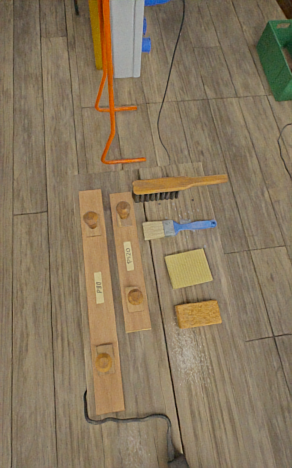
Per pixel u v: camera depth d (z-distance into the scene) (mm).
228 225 1702
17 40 2105
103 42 1452
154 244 771
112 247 761
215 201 1751
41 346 1420
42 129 1854
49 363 1397
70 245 1603
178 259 748
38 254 1575
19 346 1414
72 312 1483
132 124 1910
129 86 2021
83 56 2090
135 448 613
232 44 2226
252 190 1793
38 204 1675
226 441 627
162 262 755
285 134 1958
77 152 1811
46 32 2151
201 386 661
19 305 1479
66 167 1770
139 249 754
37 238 1606
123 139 1866
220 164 1844
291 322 1532
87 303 708
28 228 1622
